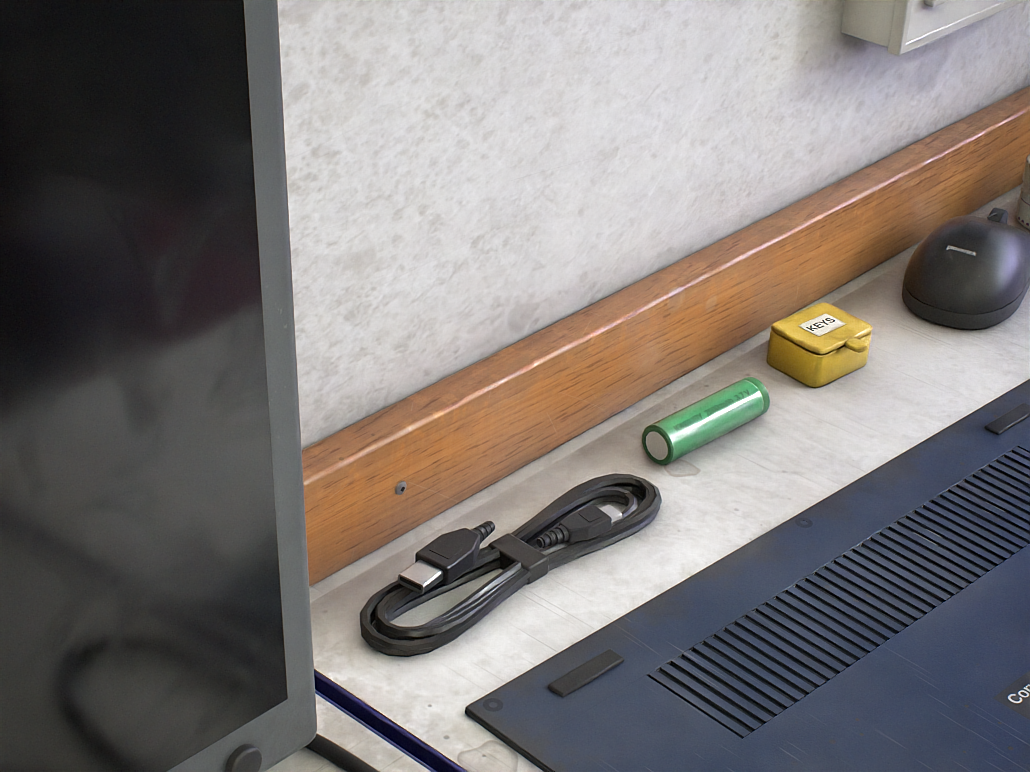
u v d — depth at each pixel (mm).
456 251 742
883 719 665
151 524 453
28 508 422
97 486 436
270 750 515
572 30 744
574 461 807
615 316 814
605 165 795
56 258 405
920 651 699
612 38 766
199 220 432
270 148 441
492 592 713
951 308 916
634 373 837
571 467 802
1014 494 794
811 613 717
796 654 695
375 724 663
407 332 738
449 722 659
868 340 879
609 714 662
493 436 773
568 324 806
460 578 725
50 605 437
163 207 422
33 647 437
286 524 490
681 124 827
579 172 783
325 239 682
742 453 818
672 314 842
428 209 719
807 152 918
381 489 730
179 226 428
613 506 779
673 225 853
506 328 786
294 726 520
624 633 701
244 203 440
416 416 737
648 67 792
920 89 982
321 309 695
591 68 763
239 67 425
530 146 752
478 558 729
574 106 764
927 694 678
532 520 755
